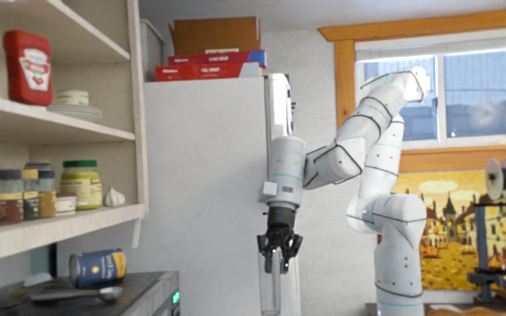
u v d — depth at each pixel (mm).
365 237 2806
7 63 1027
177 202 1551
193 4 2350
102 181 1472
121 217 1240
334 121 2820
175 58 1656
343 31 2793
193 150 1548
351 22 2748
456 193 2755
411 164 2773
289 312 1530
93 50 1332
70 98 1360
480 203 2539
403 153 2757
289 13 2536
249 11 2476
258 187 1535
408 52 2807
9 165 1390
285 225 1358
